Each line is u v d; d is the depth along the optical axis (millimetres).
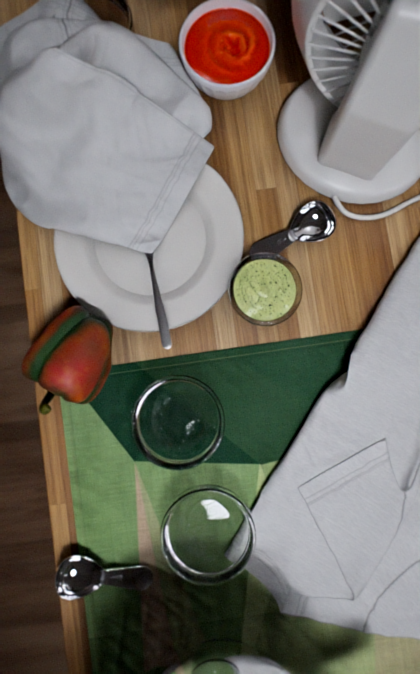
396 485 404
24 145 396
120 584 401
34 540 1305
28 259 437
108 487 416
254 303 399
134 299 421
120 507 415
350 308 428
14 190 433
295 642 402
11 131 391
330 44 371
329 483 408
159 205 424
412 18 245
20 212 441
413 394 415
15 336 1357
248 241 435
